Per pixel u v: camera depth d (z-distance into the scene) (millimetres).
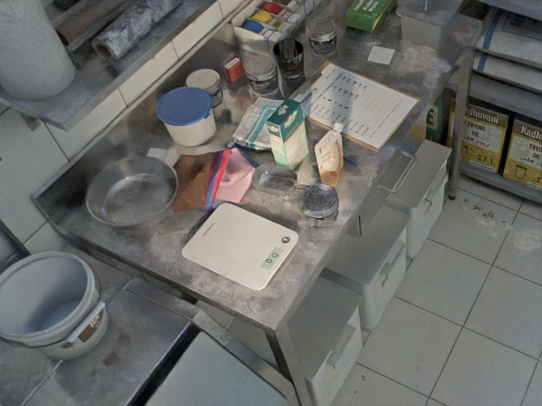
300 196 1535
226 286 1380
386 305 2335
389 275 2086
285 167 1556
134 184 1519
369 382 2191
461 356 2262
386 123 1688
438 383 2199
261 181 1556
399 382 2195
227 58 1824
